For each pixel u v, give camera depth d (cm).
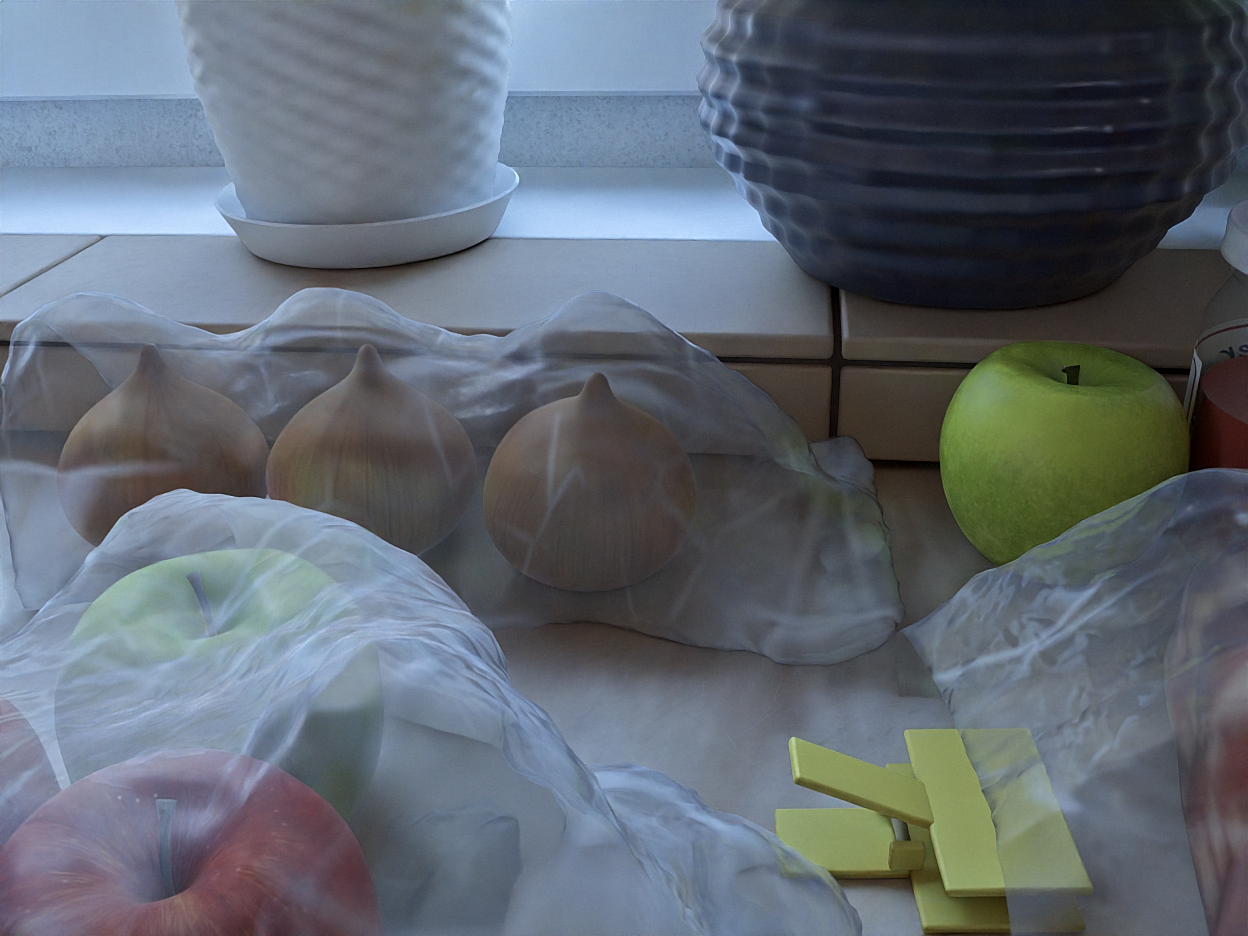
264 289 51.1
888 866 28.5
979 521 37.9
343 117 49.2
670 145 67.9
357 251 52.1
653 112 67.2
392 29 48.0
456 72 50.5
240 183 53.3
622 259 53.5
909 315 46.3
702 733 33.4
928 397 45.1
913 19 39.8
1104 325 44.9
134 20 66.6
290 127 49.6
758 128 44.5
